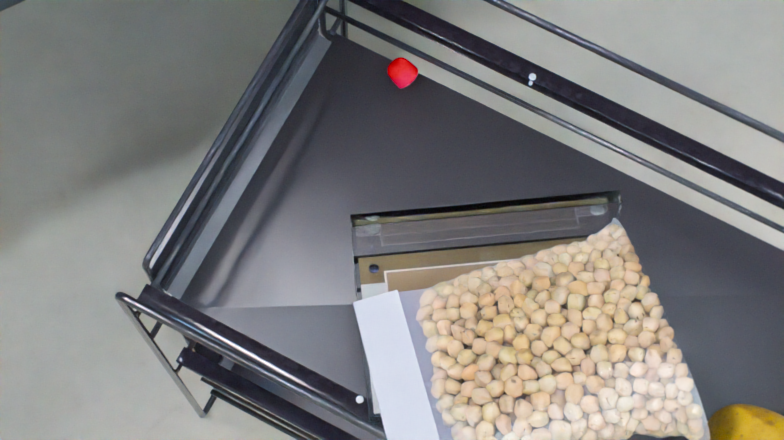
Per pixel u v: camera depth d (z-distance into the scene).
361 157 0.872
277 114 0.879
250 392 0.933
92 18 1.240
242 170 0.867
